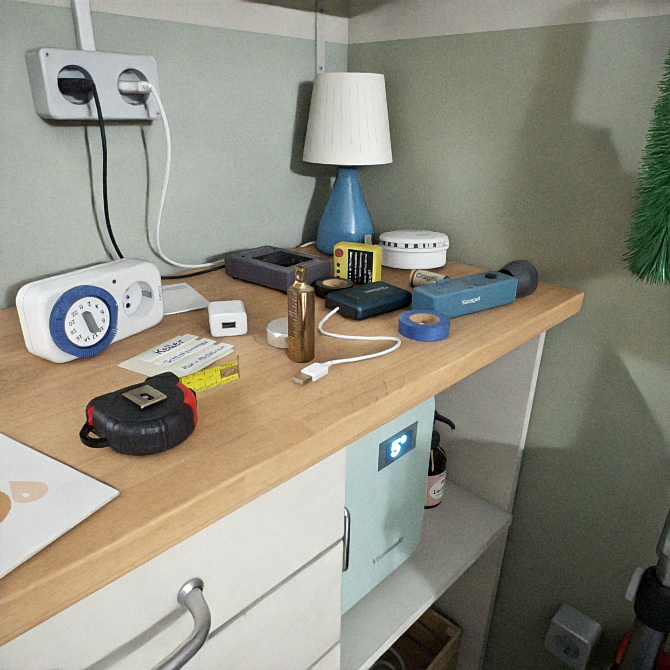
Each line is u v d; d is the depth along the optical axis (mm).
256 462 359
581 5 630
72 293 468
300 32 815
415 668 1110
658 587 590
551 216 722
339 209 845
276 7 774
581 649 825
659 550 584
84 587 287
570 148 681
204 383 439
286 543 438
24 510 308
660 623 598
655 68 595
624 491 754
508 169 747
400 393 457
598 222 682
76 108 587
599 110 646
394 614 698
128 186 698
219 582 393
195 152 751
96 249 693
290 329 492
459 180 807
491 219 786
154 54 673
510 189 753
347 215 844
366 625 683
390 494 672
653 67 596
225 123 770
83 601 313
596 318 716
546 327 651
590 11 625
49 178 630
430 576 756
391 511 687
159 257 759
